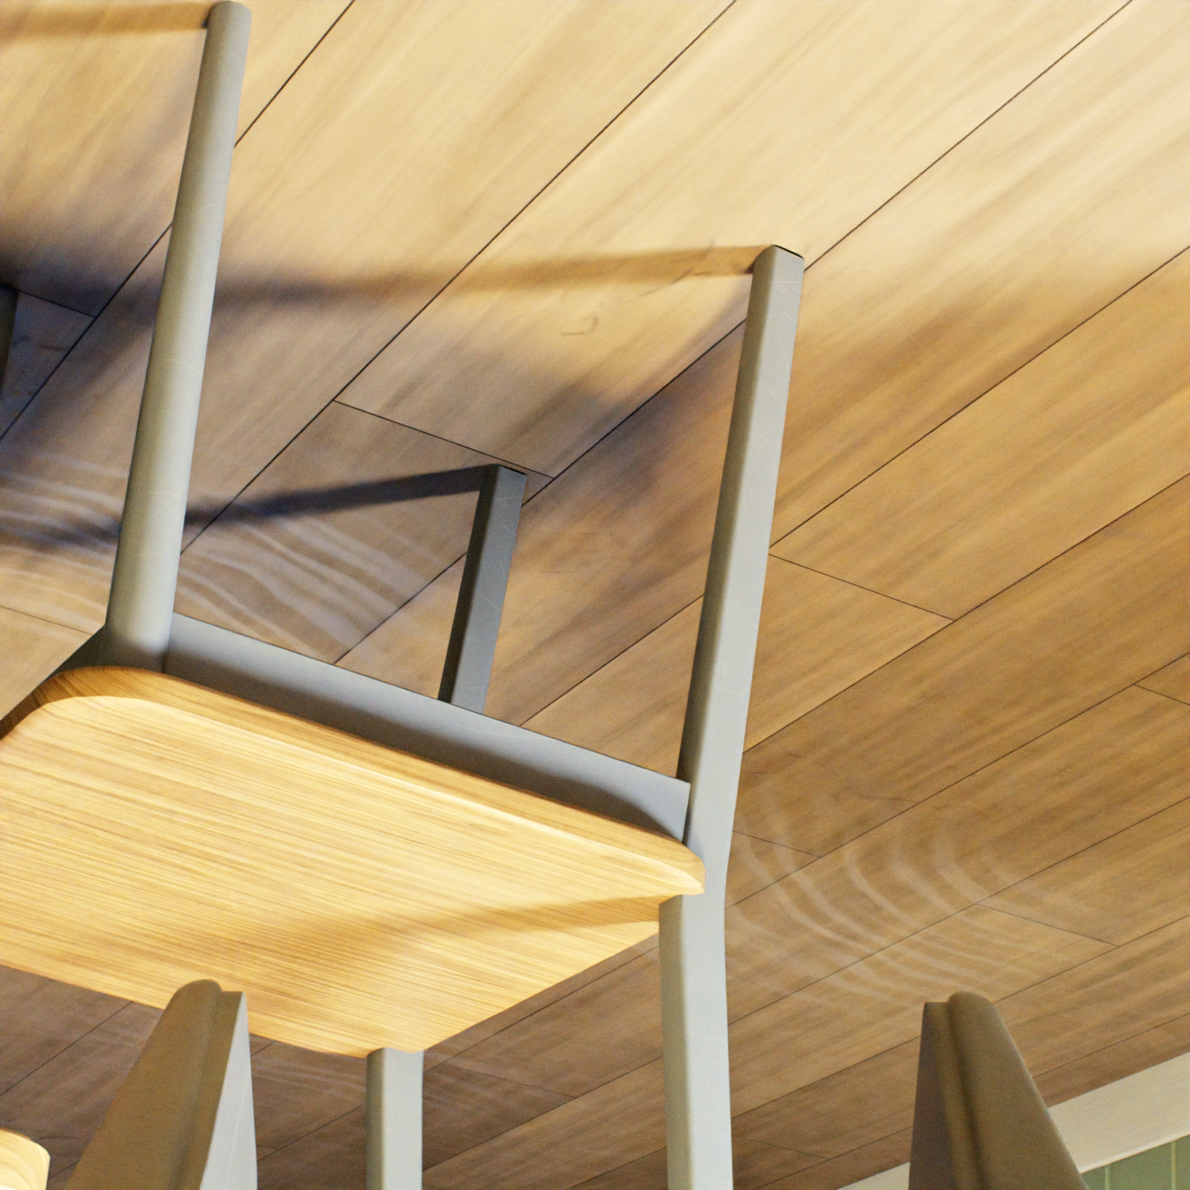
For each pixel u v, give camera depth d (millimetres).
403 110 1706
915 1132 127
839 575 2176
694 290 1854
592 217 1790
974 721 2381
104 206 1813
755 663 2315
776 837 2619
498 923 1625
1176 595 2167
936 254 1799
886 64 1636
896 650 2278
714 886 1580
